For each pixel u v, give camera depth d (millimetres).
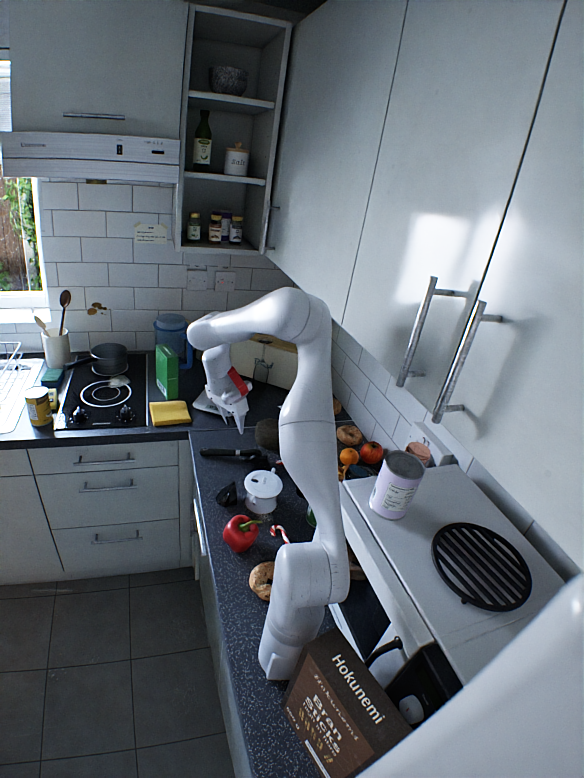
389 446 1244
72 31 847
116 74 937
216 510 1012
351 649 509
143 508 1464
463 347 449
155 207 1440
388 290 666
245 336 771
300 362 694
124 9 853
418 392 600
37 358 1551
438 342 552
